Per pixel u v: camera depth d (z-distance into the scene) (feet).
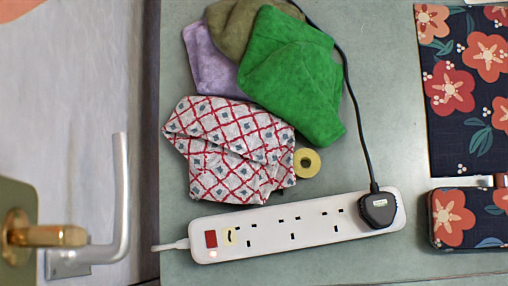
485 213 1.978
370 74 2.241
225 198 2.013
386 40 2.280
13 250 0.846
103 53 1.807
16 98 1.079
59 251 1.260
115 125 1.954
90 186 1.603
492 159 2.141
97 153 1.698
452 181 2.126
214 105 2.078
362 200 1.922
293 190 2.119
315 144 2.122
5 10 1.024
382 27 2.296
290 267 2.045
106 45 1.850
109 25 1.896
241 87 2.018
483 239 1.959
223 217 1.982
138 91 2.407
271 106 2.052
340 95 2.203
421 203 2.104
